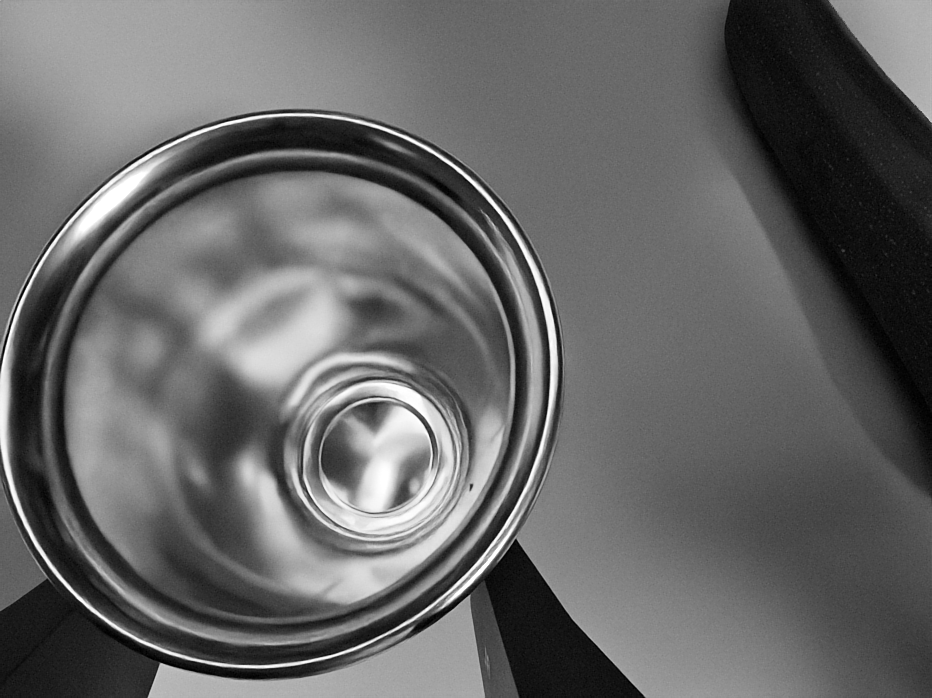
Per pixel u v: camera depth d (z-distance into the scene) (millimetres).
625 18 214
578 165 198
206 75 209
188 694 156
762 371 179
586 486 170
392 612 70
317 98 206
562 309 184
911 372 160
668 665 157
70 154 202
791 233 191
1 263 191
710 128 201
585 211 193
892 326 161
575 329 183
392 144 86
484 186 83
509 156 199
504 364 89
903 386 177
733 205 193
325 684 157
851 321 183
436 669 158
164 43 214
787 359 180
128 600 71
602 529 167
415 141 85
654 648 159
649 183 196
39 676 74
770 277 187
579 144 200
